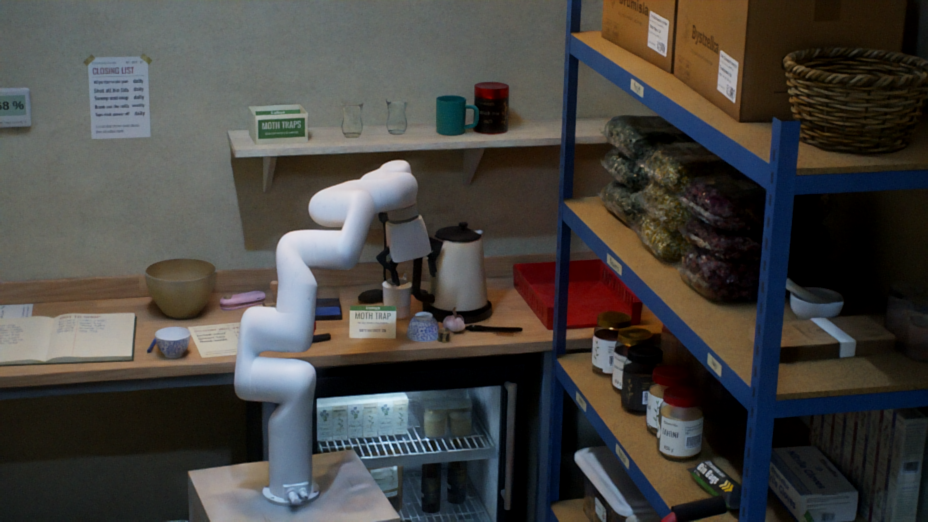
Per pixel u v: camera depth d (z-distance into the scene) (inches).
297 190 171.41
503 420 163.41
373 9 167.19
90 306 167.68
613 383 150.37
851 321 120.71
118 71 163.38
